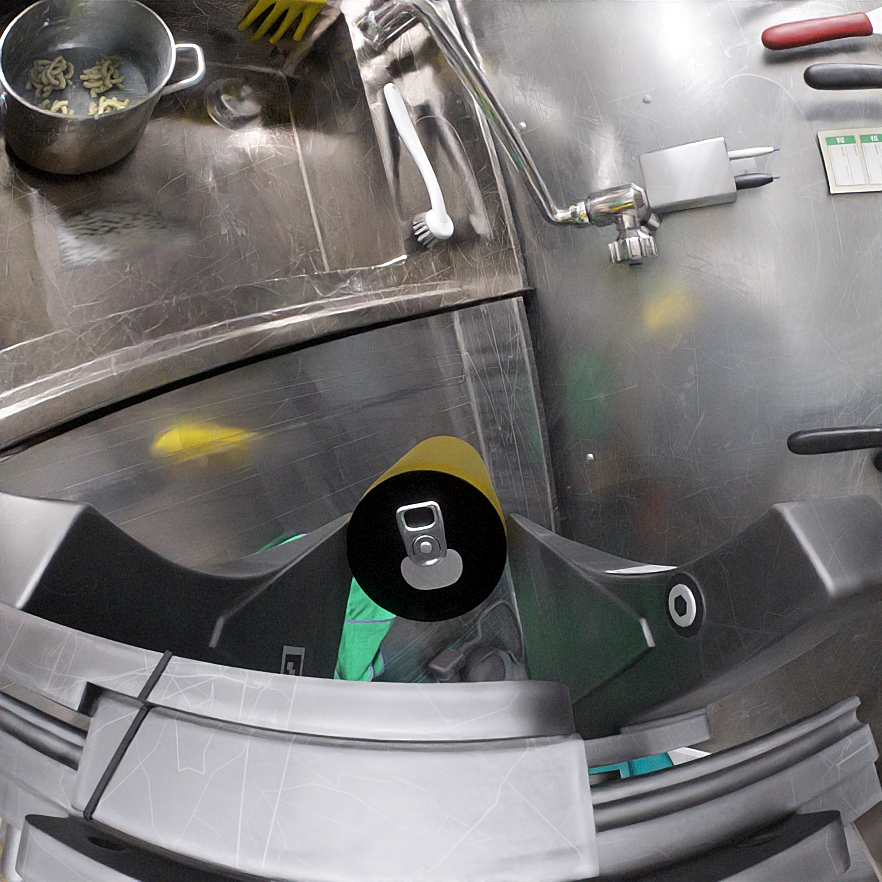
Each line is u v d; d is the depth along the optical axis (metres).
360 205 0.469
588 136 0.363
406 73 0.425
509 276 0.476
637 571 0.061
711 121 0.277
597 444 0.519
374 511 0.125
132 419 0.240
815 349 0.303
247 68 0.399
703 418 0.414
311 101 0.442
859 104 0.169
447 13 0.350
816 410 0.321
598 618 0.064
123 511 0.235
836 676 0.363
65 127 0.196
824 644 0.371
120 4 0.180
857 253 0.238
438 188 0.439
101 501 0.222
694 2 0.214
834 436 0.278
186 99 0.348
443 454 0.151
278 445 0.336
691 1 0.215
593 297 0.446
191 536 0.275
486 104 0.260
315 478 0.366
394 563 0.126
